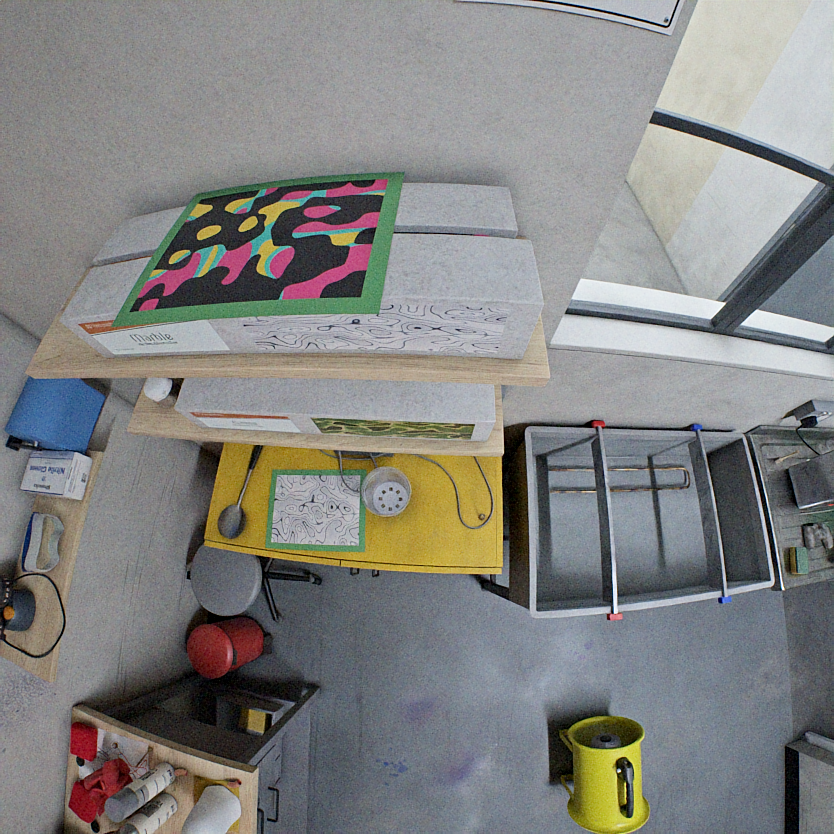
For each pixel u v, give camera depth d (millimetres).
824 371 678
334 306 280
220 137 313
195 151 324
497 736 1341
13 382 612
